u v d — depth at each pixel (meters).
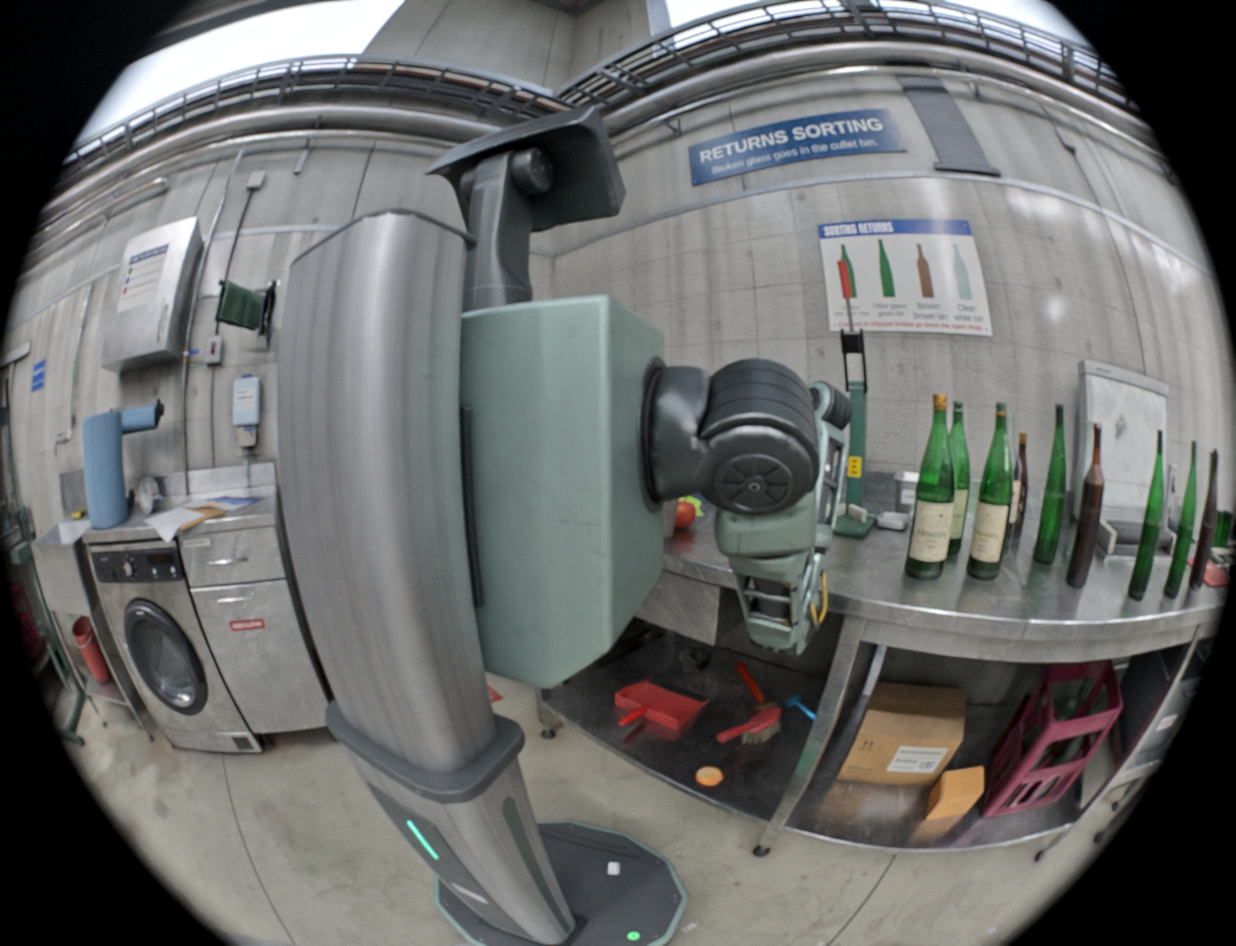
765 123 1.280
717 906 0.492
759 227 1.420
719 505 0.334
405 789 0.201
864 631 0.580
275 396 1.325
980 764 0.516
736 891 0.542
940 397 0.564
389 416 0.192
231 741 0.614
